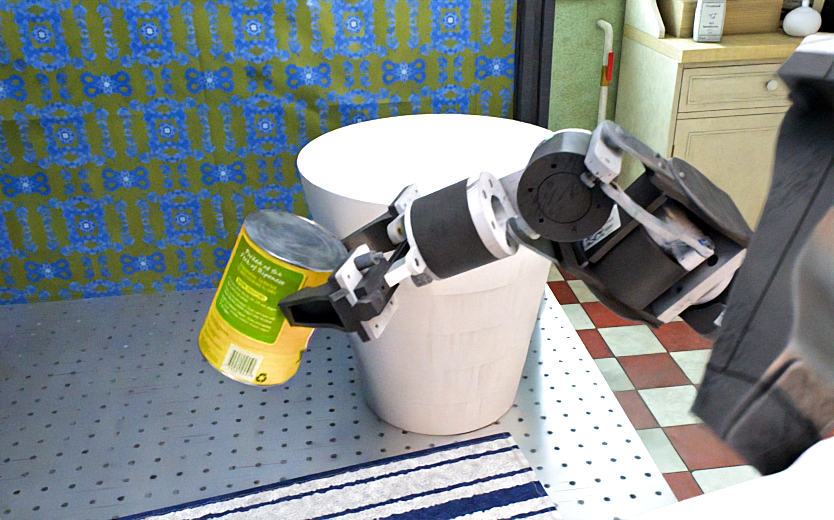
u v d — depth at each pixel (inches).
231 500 28.62
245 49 38.49
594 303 105.70
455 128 35.15
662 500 28.51
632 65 106.01
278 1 37.75
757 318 5.57
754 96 95.86
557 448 31.26
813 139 6.13
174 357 37.54
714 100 95.27
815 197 5.77
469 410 31.31
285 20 38.17
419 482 29.26
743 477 75.10
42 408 34.11
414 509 28.03
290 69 39.21
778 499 4.58
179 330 39.78
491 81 40.96
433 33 39.46
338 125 40.79
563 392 34.46
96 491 29.42
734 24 97.90
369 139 34.44
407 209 19.25
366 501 28.43
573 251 19.85
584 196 17.47
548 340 38.32
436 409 31.02
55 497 29.18
